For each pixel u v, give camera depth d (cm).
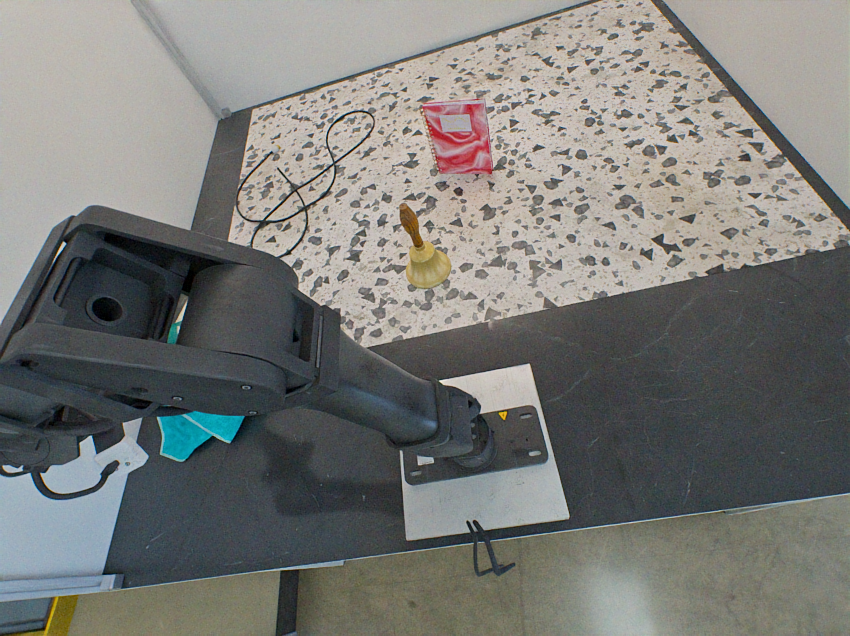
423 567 119.1
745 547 104.5
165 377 19.9
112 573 59.0
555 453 53.1
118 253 22.1
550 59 93.4
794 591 98.5
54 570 53.5
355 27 101.0
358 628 115.5
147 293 24.3
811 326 53.3
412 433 37.4
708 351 54.8
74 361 17.9
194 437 64.7
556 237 69.3
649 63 85.0
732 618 98.7
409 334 66.7
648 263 63.0
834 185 61.4
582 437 53.2
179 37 98.9
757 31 69.5
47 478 55.0
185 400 22.7
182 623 83.4
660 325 58.0
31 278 20.3
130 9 89.9
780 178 64.8
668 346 56.3
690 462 49.1
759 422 49.5
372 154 91.7
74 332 18.1
